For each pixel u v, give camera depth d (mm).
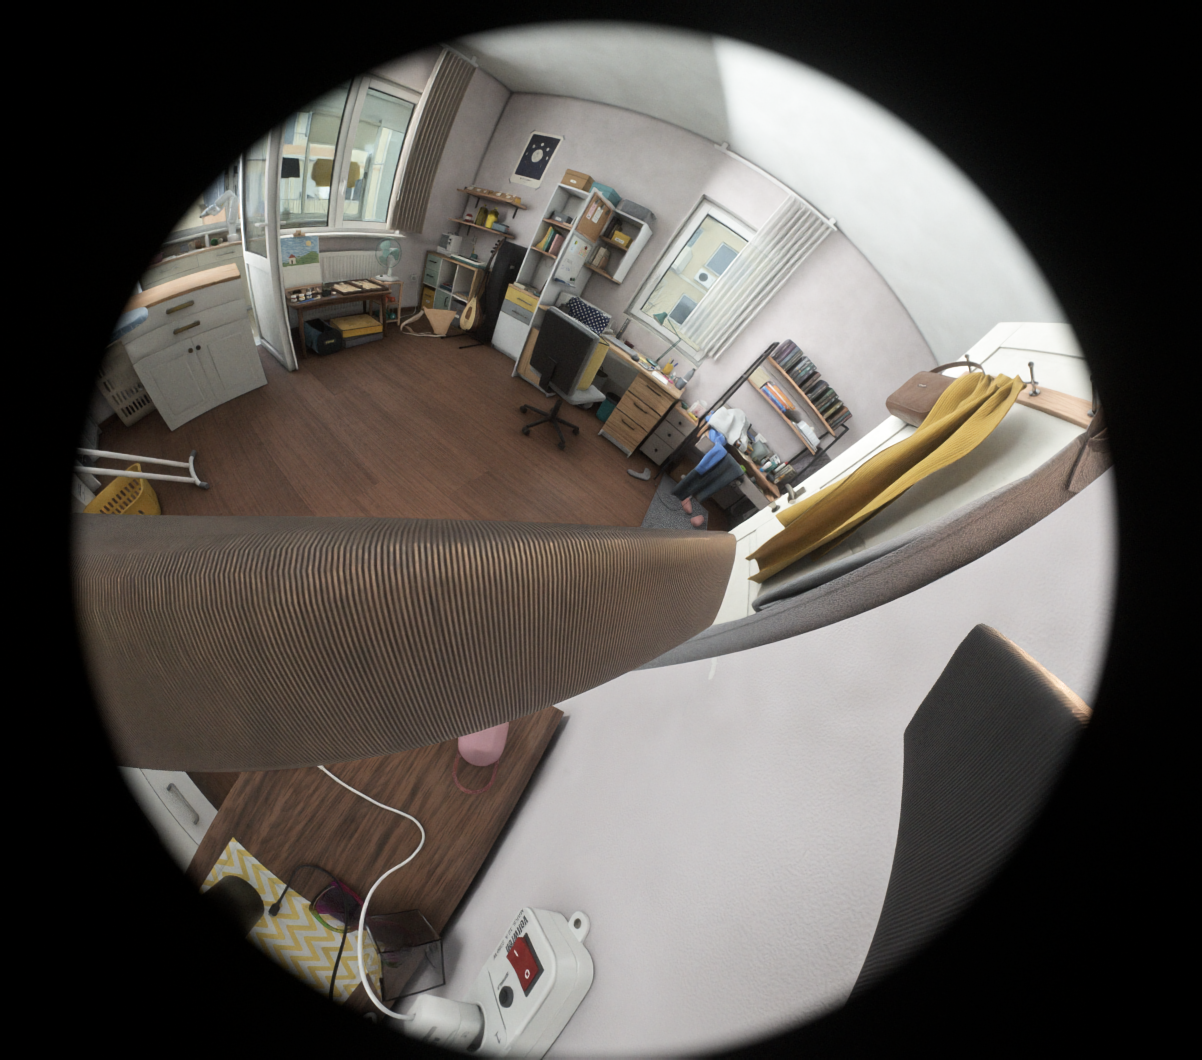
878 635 99
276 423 807
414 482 1171
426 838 177
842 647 118
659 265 1493
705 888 68
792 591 400
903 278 539
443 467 1305
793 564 579
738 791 109
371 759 202
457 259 1551
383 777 198
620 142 674
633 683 303
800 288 1120
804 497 702
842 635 122
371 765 198
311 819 113
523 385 2129
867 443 524
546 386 1445
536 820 222
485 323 2092
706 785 130
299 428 891
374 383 1304
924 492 292
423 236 1318
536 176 1018
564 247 1188
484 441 1553
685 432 2106
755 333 1543
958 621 56
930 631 70
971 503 134
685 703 209
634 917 71
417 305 2005
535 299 1758
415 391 1460
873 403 1361
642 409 1927
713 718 171
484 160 877
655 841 117
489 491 1388
